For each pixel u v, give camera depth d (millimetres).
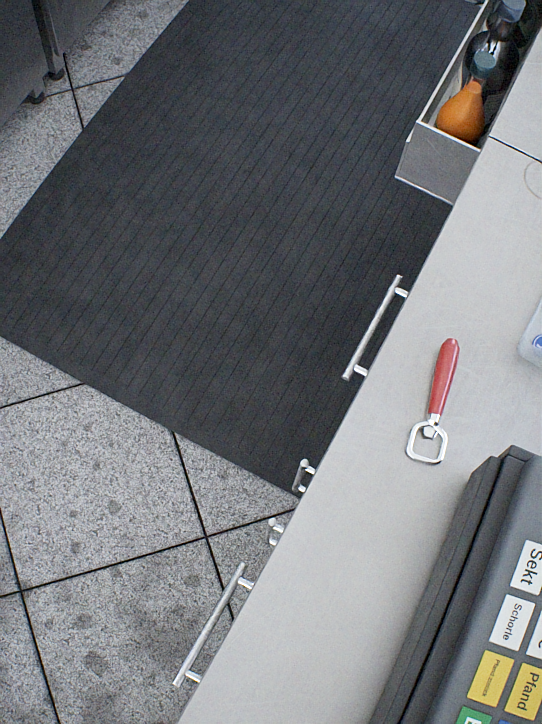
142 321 1904
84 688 1621
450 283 966
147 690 1626
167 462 1798
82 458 1792
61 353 1869
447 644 726
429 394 917
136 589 1699
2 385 1843
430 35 2245
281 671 807
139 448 1806
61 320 1896
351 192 2044
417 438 898
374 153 2089
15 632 1654
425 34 2247
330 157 2079
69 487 1769
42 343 1875
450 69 1262
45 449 1796
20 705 1601
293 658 812
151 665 1645
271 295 1939
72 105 2119
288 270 1962
